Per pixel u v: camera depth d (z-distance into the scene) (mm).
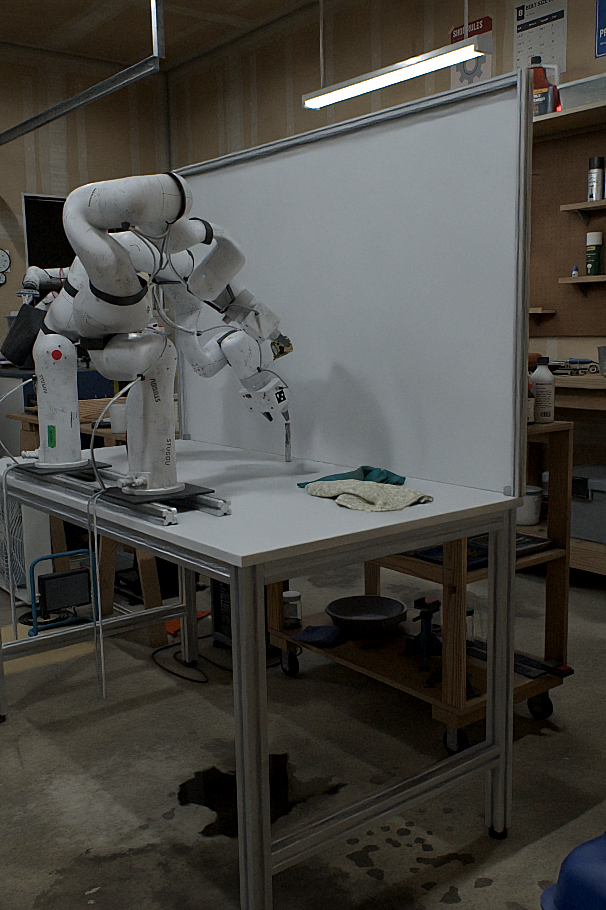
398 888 1784
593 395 3469
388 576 3987
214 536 1546
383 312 2114
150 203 1591
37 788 2201
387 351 2118
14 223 6145
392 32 4858
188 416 2877
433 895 1760
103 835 1991
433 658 2575
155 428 1739
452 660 2233
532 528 3873
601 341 4050
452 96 1853
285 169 2346
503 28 4285
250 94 5930
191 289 1918
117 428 3191
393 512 1714
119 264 1623
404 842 1942
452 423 1980
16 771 2288
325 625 2800
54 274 4547
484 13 4363
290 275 2378
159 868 1866
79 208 1612
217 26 5724
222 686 2803
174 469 1784
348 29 5126
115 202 1575
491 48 3853
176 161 6754
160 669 2953
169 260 1941
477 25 4402
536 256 4252
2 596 3799
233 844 1947
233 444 2686
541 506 4114
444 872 1833
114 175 6559
